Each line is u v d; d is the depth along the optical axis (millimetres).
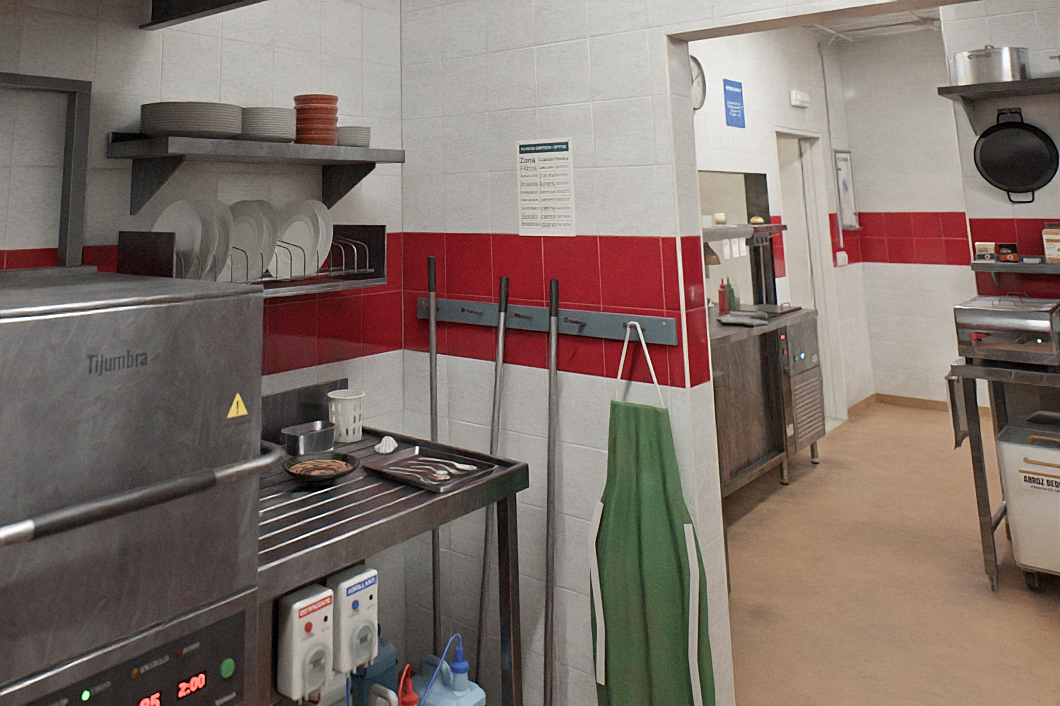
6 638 1292
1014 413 4084
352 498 2096
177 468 1532
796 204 6649
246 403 1656
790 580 3630
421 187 3064
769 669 2942
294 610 1711
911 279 6741
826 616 3312
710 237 4687
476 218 2882
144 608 1454
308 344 2719
